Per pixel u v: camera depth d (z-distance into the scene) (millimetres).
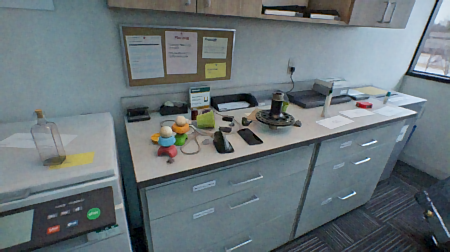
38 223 592
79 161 715
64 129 904
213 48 1292
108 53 1071
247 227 1200
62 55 993
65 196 656
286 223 1384
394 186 2175
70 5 936
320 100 1534
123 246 817
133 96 1201
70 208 633
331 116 1362
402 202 1976
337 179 1459
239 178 1005
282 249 1497
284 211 1312
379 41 2001
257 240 1306
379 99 1794
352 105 1582
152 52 1149
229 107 1392
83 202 652
